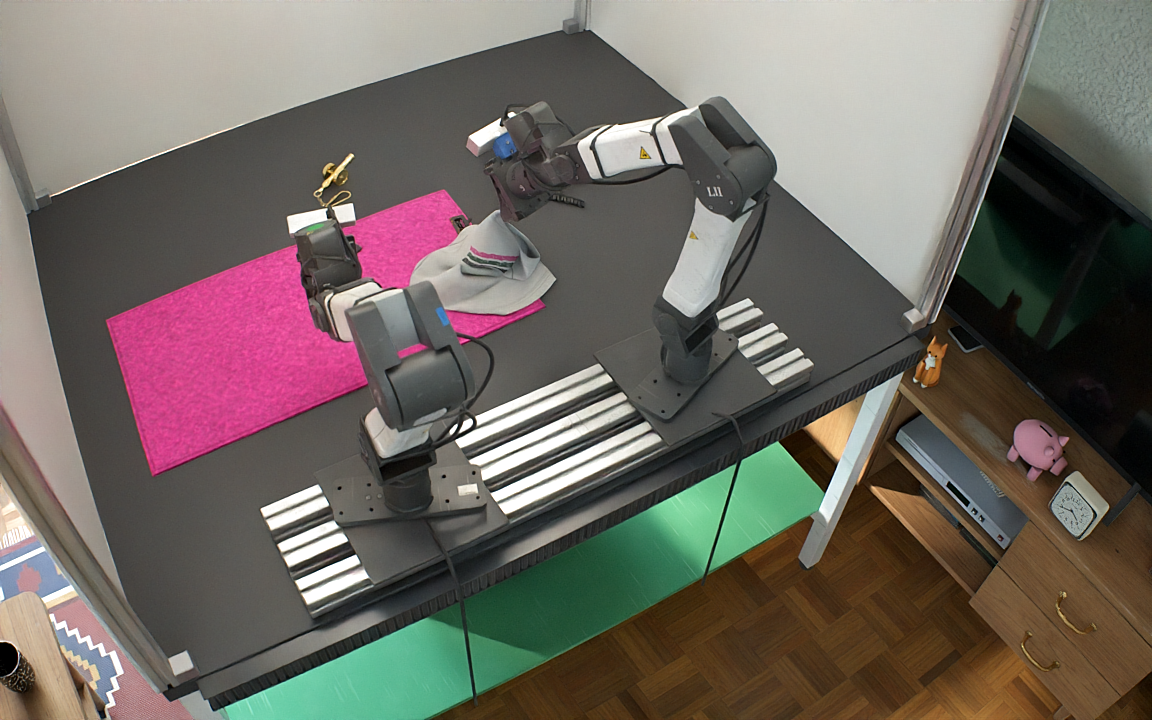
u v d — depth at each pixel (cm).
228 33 175.3
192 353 147.4
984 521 193.6
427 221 171.4
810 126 170.3
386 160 184.0
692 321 131.9
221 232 168.0
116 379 143.2
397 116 194.4
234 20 174.2
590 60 212.7
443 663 176.7
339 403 143.0
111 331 149.5
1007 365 192.0
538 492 129.5
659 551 196.7
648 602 188.4
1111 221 155.5
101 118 170.4
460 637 180.8
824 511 204.1
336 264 117.2
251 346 149.1
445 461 131.4
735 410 140.1
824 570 220.9
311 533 122.7
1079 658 173.7
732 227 118.8
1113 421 171.0
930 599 215.7
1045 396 185.3
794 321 159.7
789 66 168.6
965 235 146.3
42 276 158.2
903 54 143.6
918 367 194.5
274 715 165.9
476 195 177.7
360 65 198.5
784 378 145.6
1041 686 199.0
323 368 146.9
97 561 90.4
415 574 124.2
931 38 137.1
